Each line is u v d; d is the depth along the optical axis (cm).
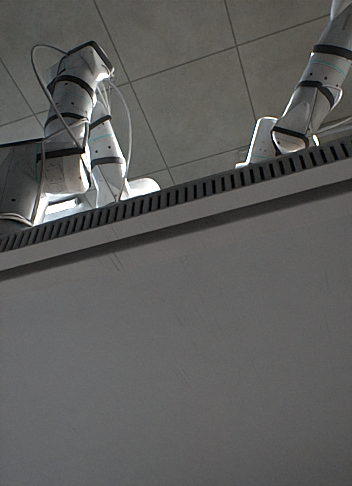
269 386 94.4
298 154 57.2
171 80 250.1
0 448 118.2
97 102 132.5
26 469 128.1
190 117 265.4
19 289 68.0
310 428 107.8
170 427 108.4
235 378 92.4
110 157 131.7
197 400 99.0
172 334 82.0
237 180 57.4
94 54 124.6
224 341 83.3
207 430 109.3
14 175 95.2
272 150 131.0
